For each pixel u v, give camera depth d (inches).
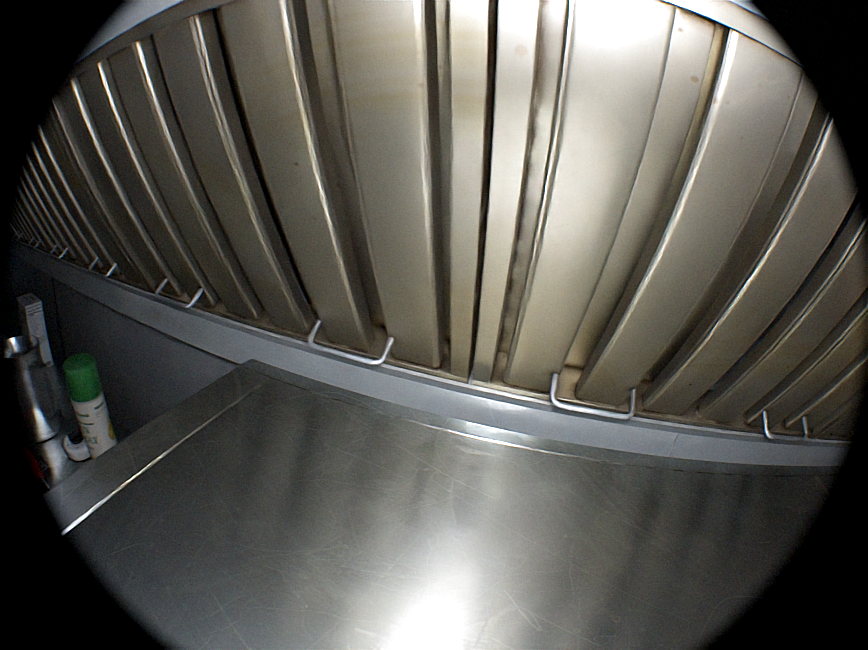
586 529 9.90
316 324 15.33
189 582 5.91
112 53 6.74
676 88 6.34
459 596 7.46
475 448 13.68
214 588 6.06
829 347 8.25
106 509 6.67
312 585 7.09
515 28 5.43
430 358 15.30
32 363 16.42
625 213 7.96
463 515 10.33
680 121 6.91
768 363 9.76
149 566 5.78
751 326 8.93
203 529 7.66
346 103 7.74
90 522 5.94
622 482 12.14
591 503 11.07
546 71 7.22
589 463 13.25
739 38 3.91
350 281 13.07
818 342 8.15
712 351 10.31
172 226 14.01
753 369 10.30
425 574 8.06
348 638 5.85
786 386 10.63
